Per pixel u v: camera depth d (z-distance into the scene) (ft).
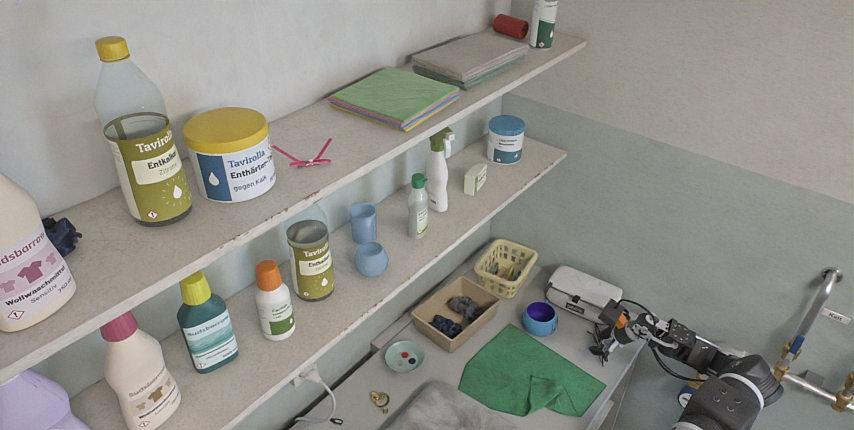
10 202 1.993
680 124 4.860
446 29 4.712
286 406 4.948
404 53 4.406
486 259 6.359
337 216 4.514
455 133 5.440
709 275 5.333
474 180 4.887
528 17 5.295
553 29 4.699
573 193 5.880
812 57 4.050
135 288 2.387
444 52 4.307
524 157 5.537
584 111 5.374
